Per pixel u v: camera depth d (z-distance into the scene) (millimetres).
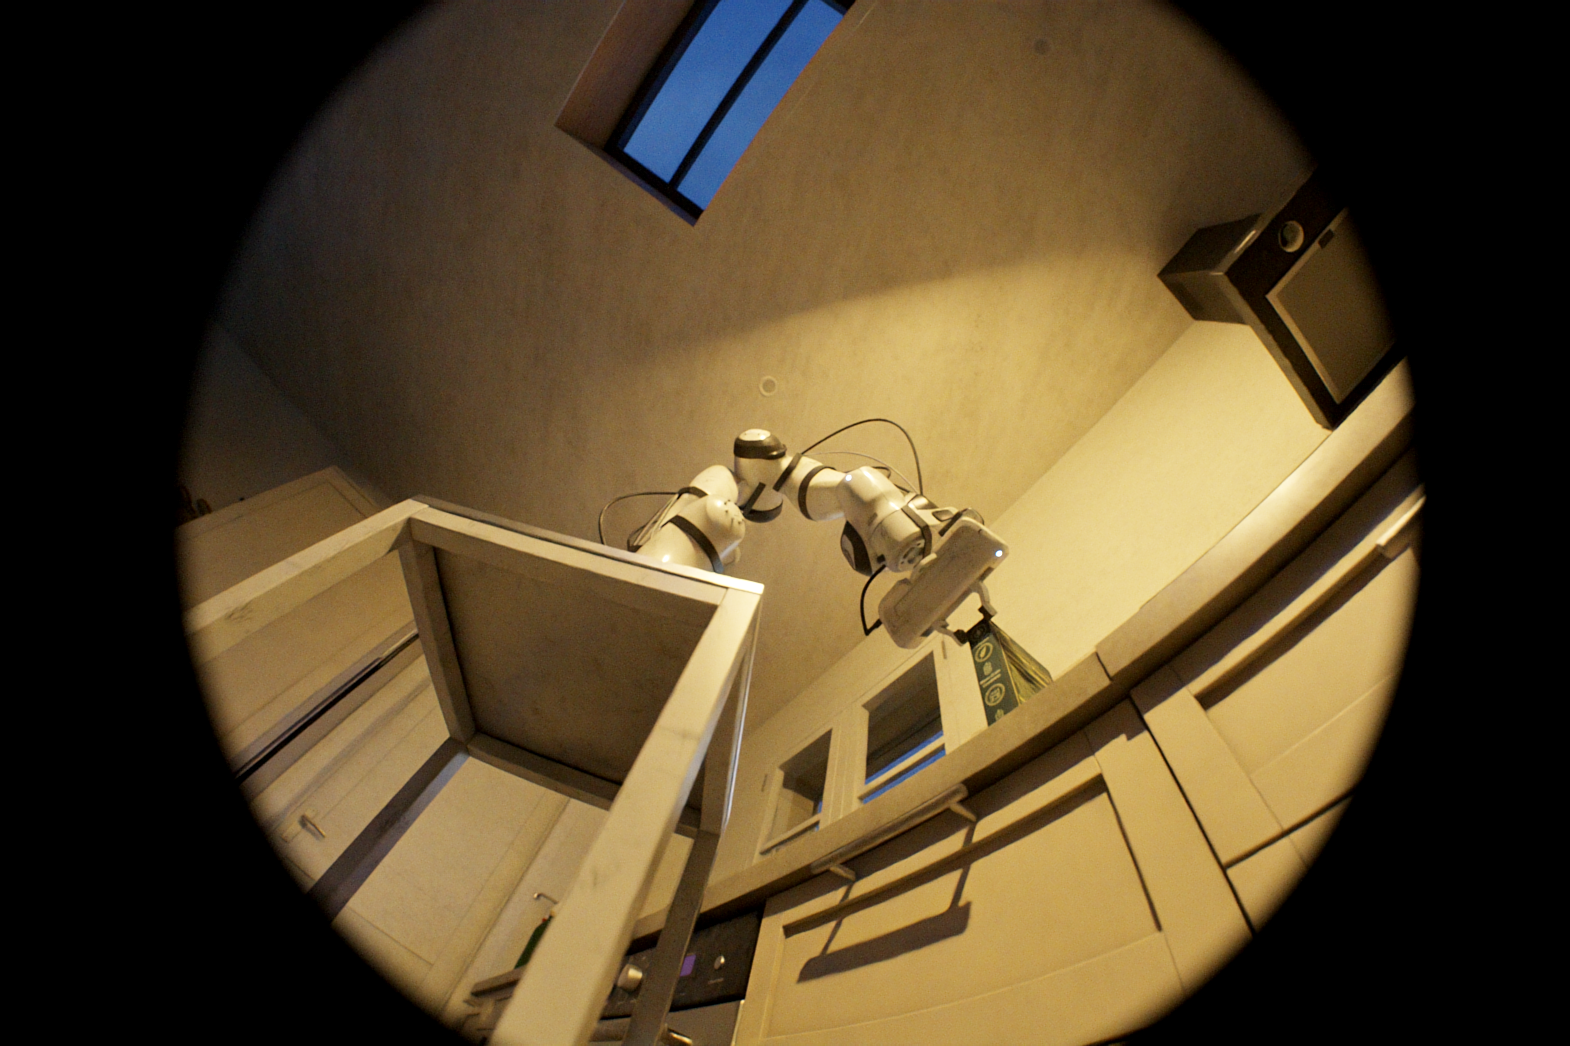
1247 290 761
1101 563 1272
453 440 2295
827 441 1977
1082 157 1424
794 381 1906
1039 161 1458
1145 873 234
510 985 1042
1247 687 257
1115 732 322
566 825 1979
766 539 2195
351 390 2301
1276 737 222
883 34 1379
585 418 2119
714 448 2071
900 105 1466
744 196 1669
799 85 1481
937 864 378
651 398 2032
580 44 1515
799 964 412
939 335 1748
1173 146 1342
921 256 1654
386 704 1814
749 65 1811
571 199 1759
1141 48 1239
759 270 1765
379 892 1388
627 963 658
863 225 1646
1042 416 1790
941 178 1540
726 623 377
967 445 1885
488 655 525
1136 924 222
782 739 2299
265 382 2359
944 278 1669
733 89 1861
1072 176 1455
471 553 429
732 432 2030
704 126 1940
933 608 618
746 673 450
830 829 500
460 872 1641
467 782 1926
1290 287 733
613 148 1998
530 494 2331
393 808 459
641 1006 354
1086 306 1612
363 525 395
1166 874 223
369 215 1900
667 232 1760
